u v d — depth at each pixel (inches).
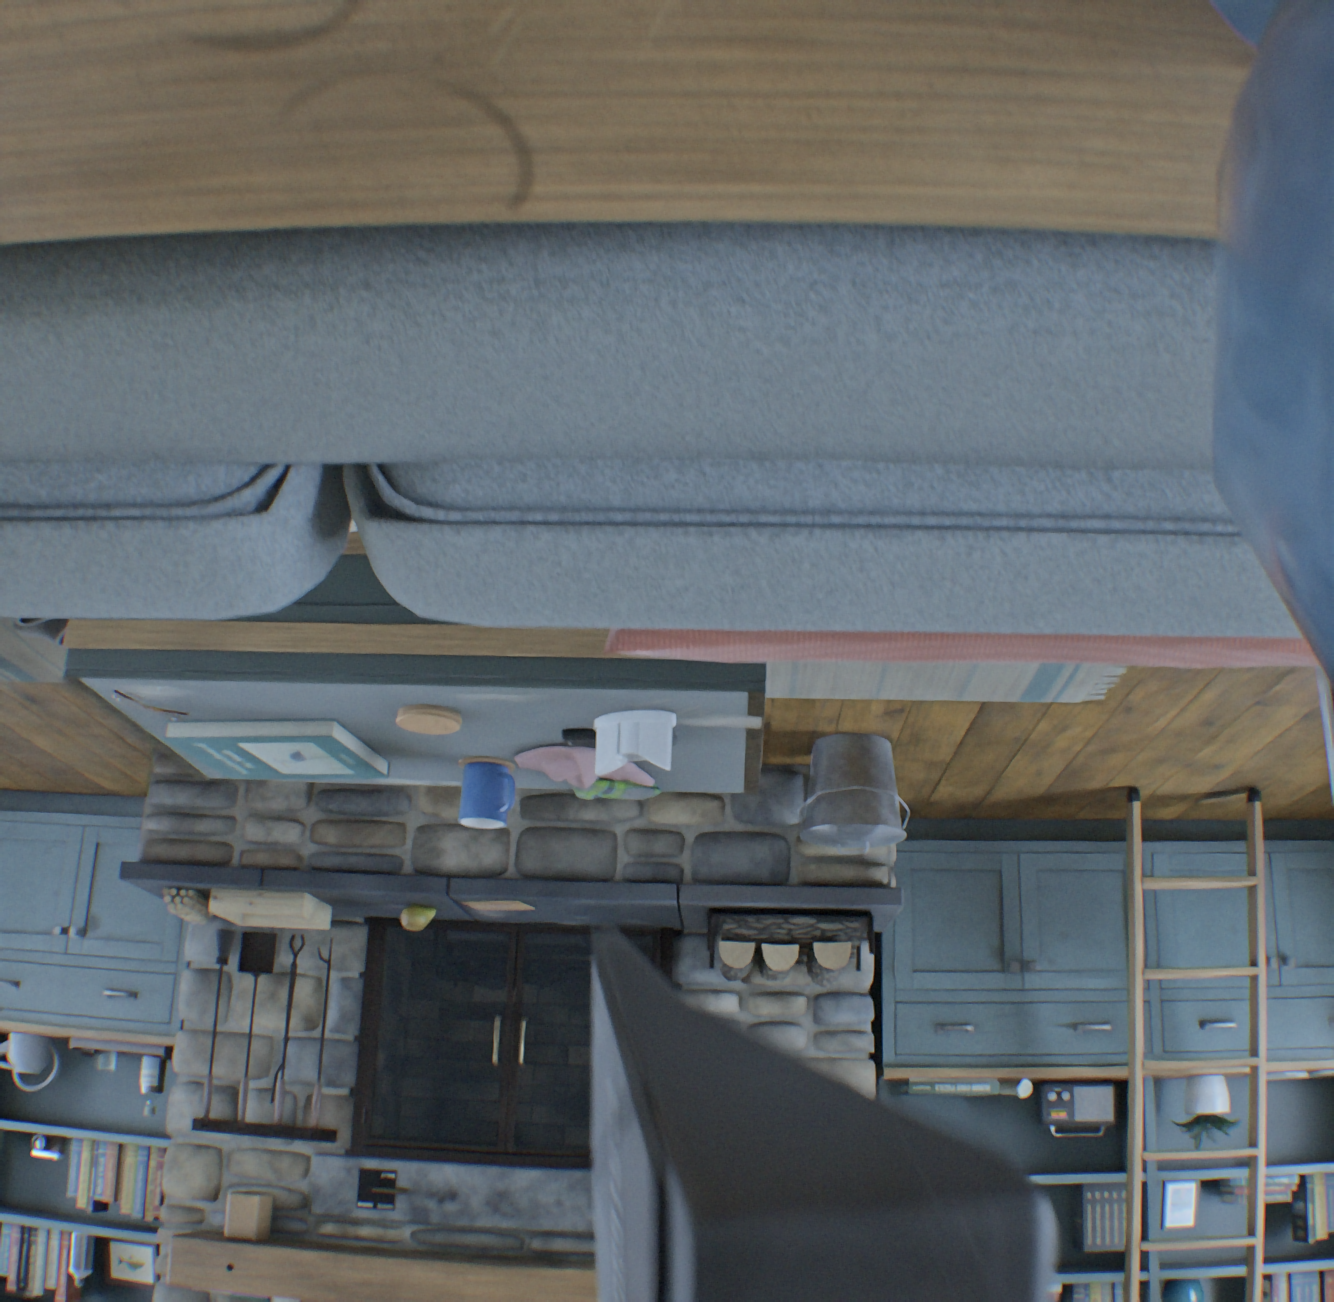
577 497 22.65
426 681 73.35
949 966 168.32
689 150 15.73
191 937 165.42
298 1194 154.04
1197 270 18.09
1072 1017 165.19
